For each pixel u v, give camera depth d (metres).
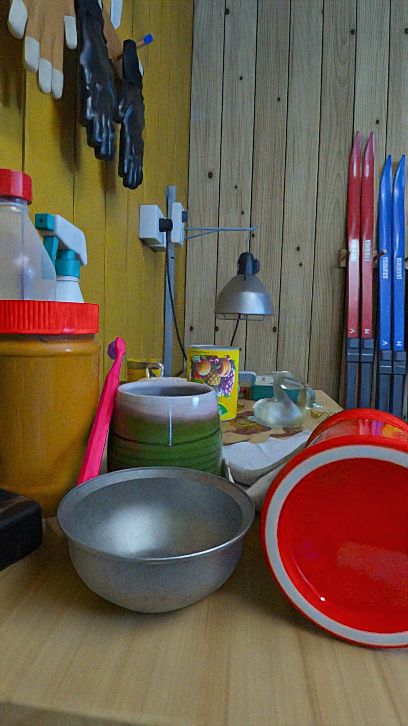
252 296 1.264
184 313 1.866
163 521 0.242
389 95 1.674
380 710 0.135
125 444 0.270
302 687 0.145
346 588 0.174
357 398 1.689
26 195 0.337
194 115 1.768
